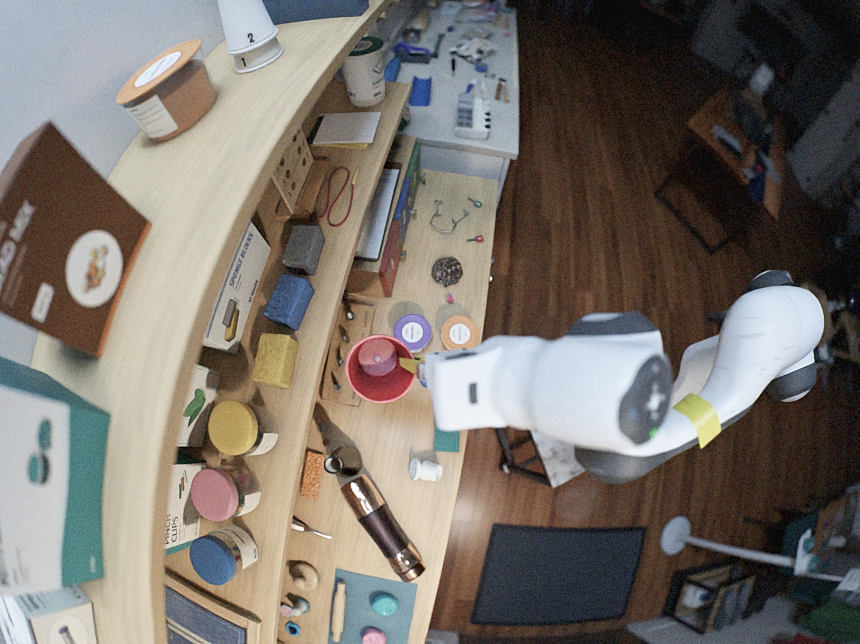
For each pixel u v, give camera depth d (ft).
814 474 4.104
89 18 0.417
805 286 3.040
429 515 2.396
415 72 3.723
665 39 11.132
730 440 4.783
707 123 4.418
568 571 4.238
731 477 4.517
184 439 1.333
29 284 0.377
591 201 6.588
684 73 9.623
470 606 4.120
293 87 0.961
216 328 1.446
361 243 2.539
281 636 1.958
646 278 5.972
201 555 1.042
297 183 1.848
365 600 2.131
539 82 8.161
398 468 2.525
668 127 7.811
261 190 0.863
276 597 1.232
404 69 3.756
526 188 6.664
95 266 0.587
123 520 0.505
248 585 1.243
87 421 0.504
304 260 1.673
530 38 9.331
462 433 2.613
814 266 6.282
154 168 0.866
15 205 0.293
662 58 9.913
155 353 0.648
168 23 0.824
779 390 1.008
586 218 6.428
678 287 5.911
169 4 0.758
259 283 1.794
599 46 9.550
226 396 1.581
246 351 1.663
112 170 0.897
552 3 11.257
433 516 2.393
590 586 4.101
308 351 1.663
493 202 3.347
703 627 2.803
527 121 7.451
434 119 3.356
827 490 3.799
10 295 0.322
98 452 0.528
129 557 0.472
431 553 2.288
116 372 0.629
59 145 0.370
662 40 10.972
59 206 0.427
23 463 0.286
